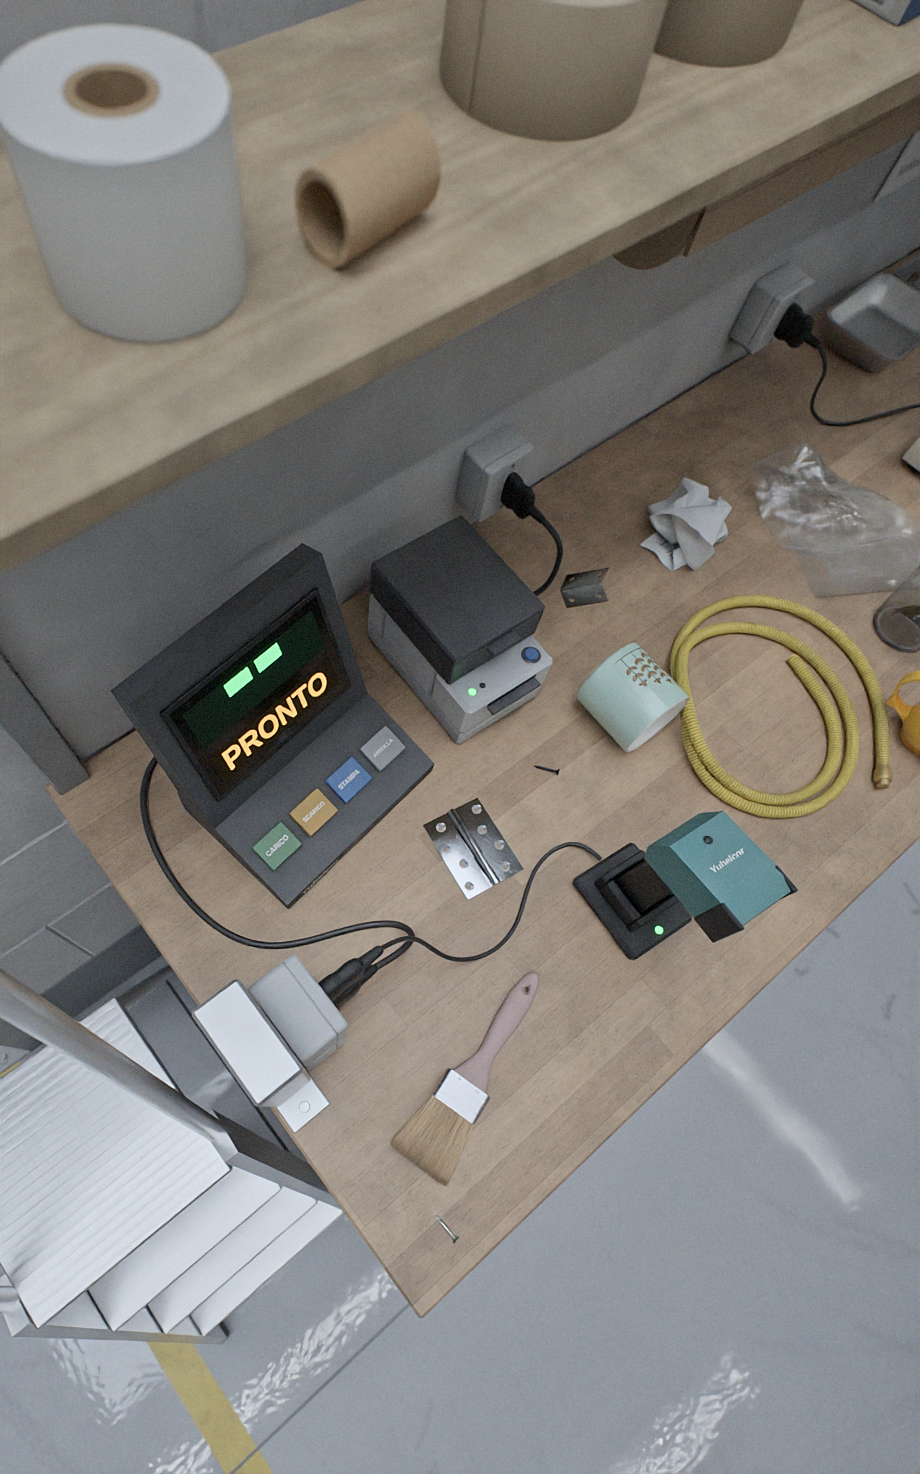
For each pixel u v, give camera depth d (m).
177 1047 1.584
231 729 0.697
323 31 0.387
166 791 0.816
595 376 0.895
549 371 0.825
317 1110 0.705
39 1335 0.768
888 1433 1.410
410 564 0.779
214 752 0.696
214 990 0.743
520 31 0.331
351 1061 0.727
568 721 0.876
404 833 0.814
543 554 0.962
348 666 0.774
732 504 1.011
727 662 0.919
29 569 0.579
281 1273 1.447
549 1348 1.428
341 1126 0.705
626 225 0.352
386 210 0.309
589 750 0.864
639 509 0.998
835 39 0.413
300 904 0.780
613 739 0.871
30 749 0.712
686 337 0.964
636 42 0.340
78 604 0.640
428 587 0.770
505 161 0.357
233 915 0.771
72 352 0.296
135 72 0.260
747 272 0.936
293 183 0.342
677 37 0.389
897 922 1.776
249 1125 1.538
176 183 0.254
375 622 0.852
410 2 0.402
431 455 0.804
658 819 0.838
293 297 0.315
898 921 1.778
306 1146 0.698
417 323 0.315
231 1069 0.529
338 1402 1.379
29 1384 1.362
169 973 1.330
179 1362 1.386
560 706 0.883
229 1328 1.410
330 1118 0.707
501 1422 1.382
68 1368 1.374
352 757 0.791
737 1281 1.487
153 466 0.283
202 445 0.291
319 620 0.709
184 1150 0.800
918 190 1.069
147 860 0.787
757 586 0.963
